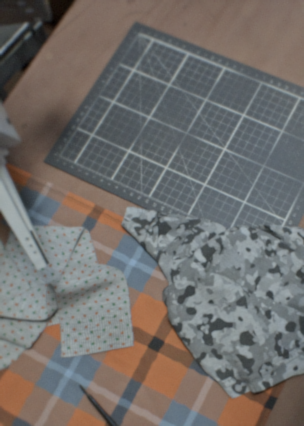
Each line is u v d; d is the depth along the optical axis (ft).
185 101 1.968
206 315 1.660
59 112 1.992
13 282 1.756
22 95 2.021
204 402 1.655
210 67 2.006
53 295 1.693
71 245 1.796
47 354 1.721
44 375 1.701
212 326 1.663
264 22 2.070
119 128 1.947
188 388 1.669
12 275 1.759
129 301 1.756
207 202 1.845
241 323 1.625
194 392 1.665
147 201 1.856
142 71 2.014
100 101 1.984
